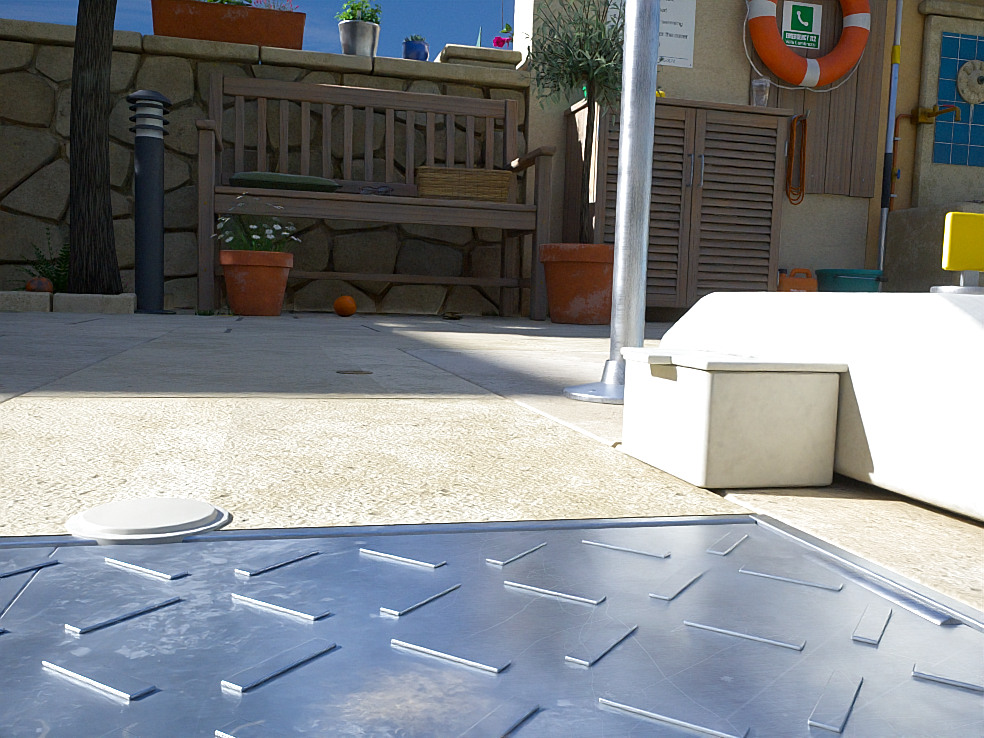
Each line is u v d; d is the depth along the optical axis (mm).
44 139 3367
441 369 934
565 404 661
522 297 3873
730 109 3586
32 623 203
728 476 372
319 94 3470
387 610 217
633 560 268
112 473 363
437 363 1020
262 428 494
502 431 513
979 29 4259
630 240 694
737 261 3674
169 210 3490
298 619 211
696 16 3949
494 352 1262
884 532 313
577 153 3695
